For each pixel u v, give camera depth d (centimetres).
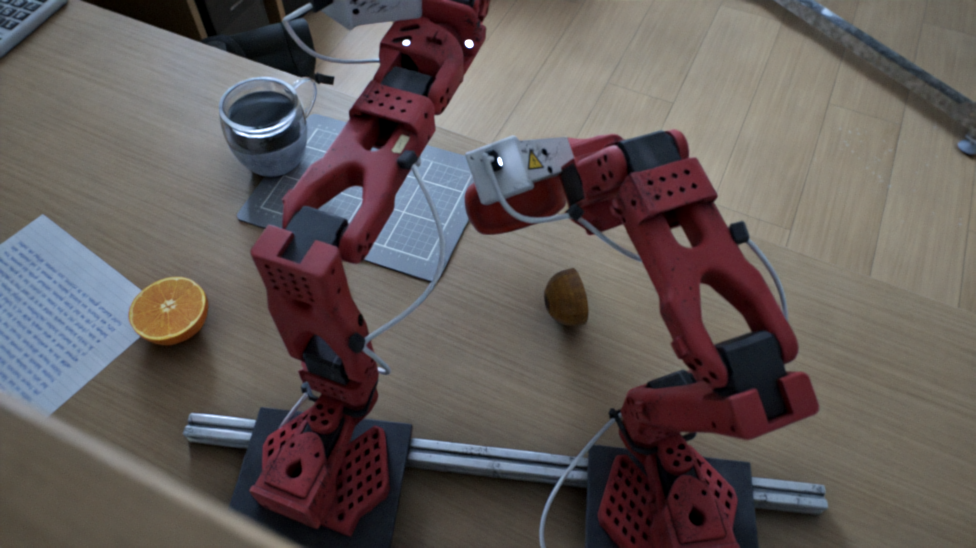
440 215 78.6
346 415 56.6
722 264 41.3
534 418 65.5
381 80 51.0
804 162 184.2
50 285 73.4
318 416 54.8
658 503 52.9
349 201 79.7
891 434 64.9
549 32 213.4
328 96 89.6
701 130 190.5
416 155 47.1
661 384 50.5
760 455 63.7
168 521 13.3
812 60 206.9
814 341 70.2
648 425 51.8
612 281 74.1
